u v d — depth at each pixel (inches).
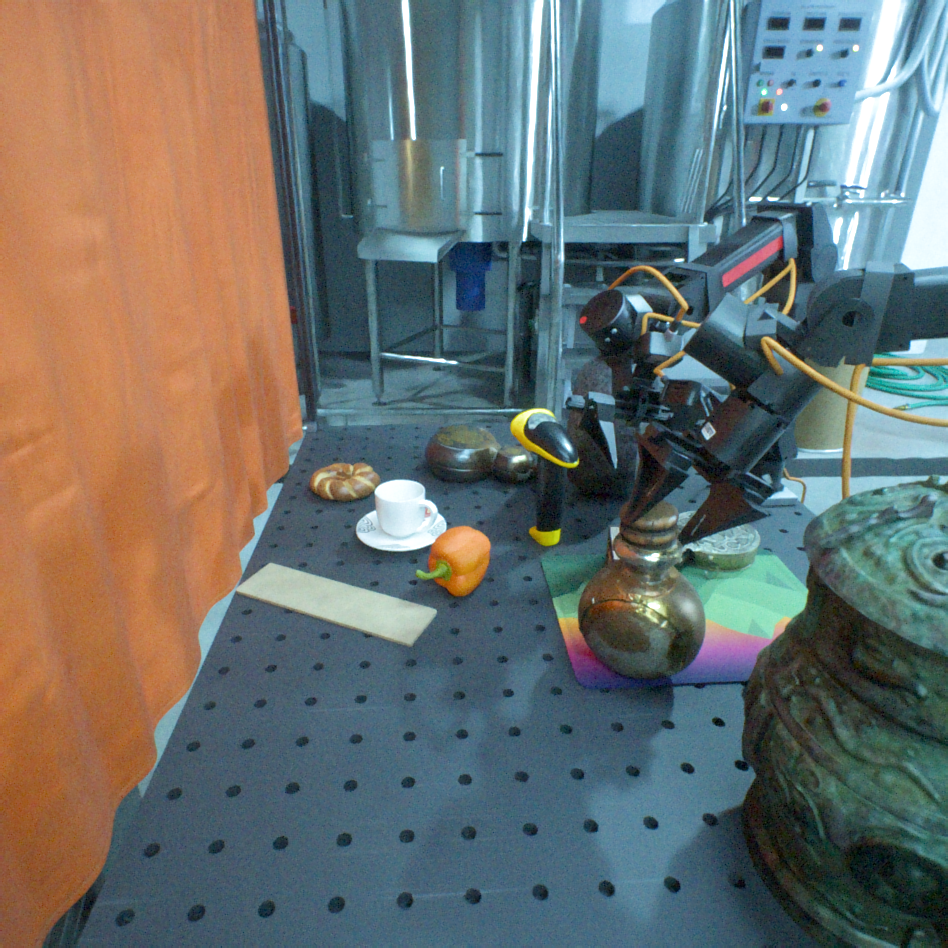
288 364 49.05
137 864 20.03
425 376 170.09
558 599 32.27
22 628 16.43
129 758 22.14
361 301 187.95
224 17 34.84
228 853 20.35
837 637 15.98
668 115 129.82
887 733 15.12
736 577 34.03
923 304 19.18
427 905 18.91
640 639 24.74
